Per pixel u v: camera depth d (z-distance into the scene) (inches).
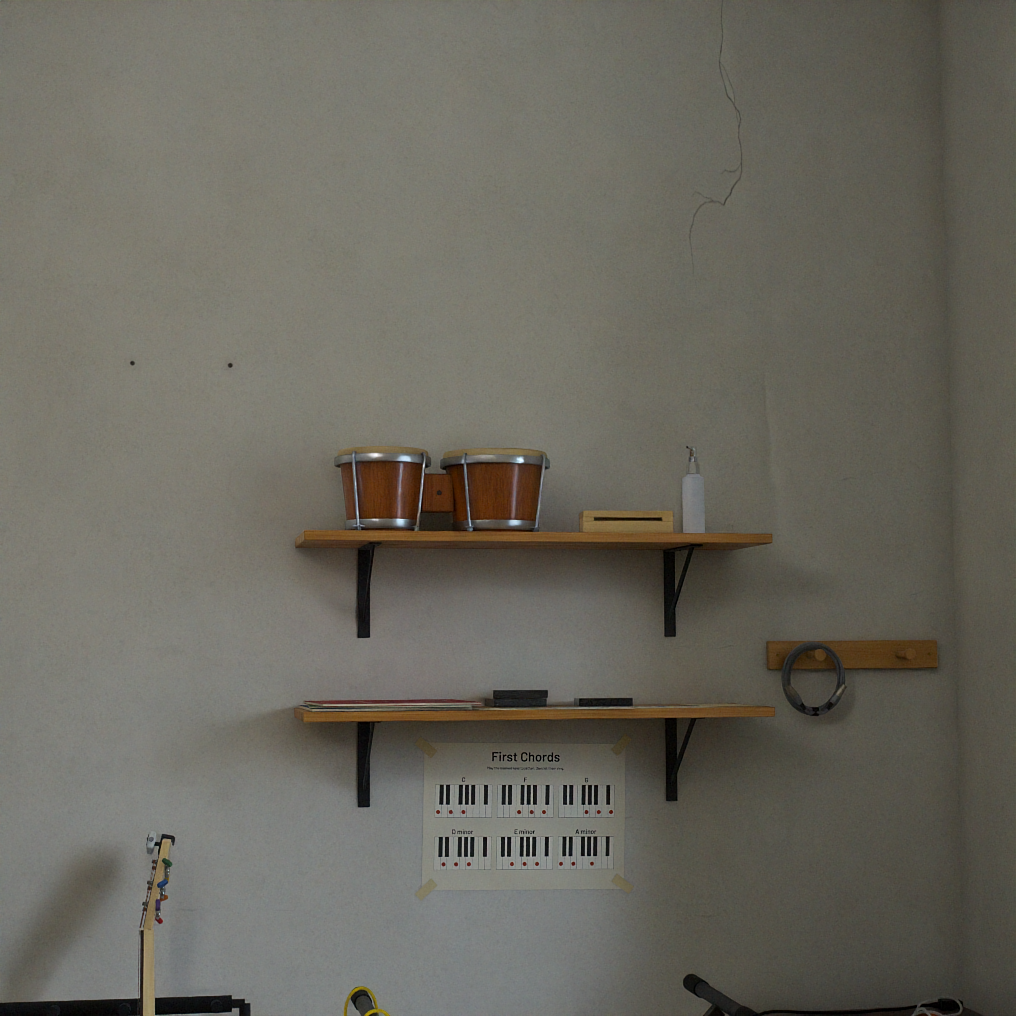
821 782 149.56
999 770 144.28
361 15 147.73
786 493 151.08
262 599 142.32
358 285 145.82
